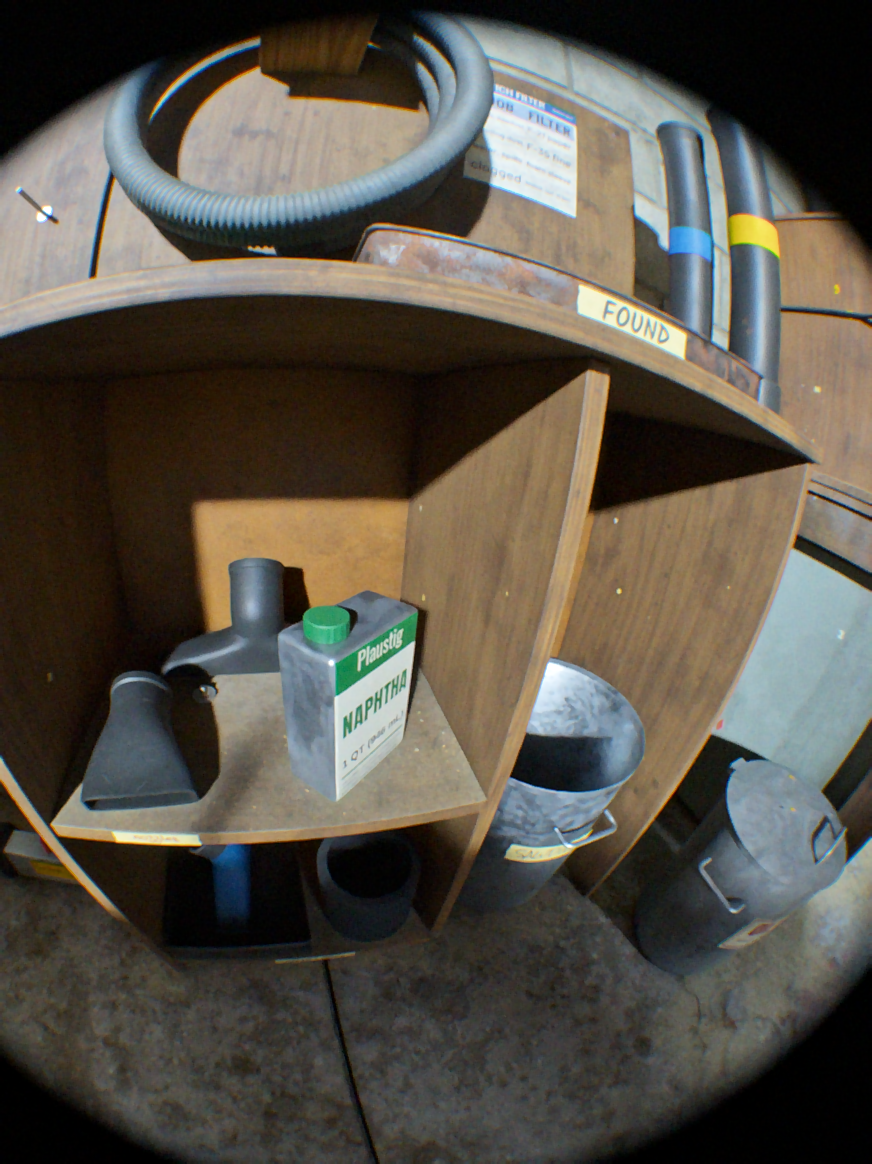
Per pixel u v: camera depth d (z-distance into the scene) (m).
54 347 0.160
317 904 0.579
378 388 0.498
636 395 0.307
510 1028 0.424
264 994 0.462
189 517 0.513
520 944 0.574
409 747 0.423
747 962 0.418
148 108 0.170
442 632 0.474
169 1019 0.375
